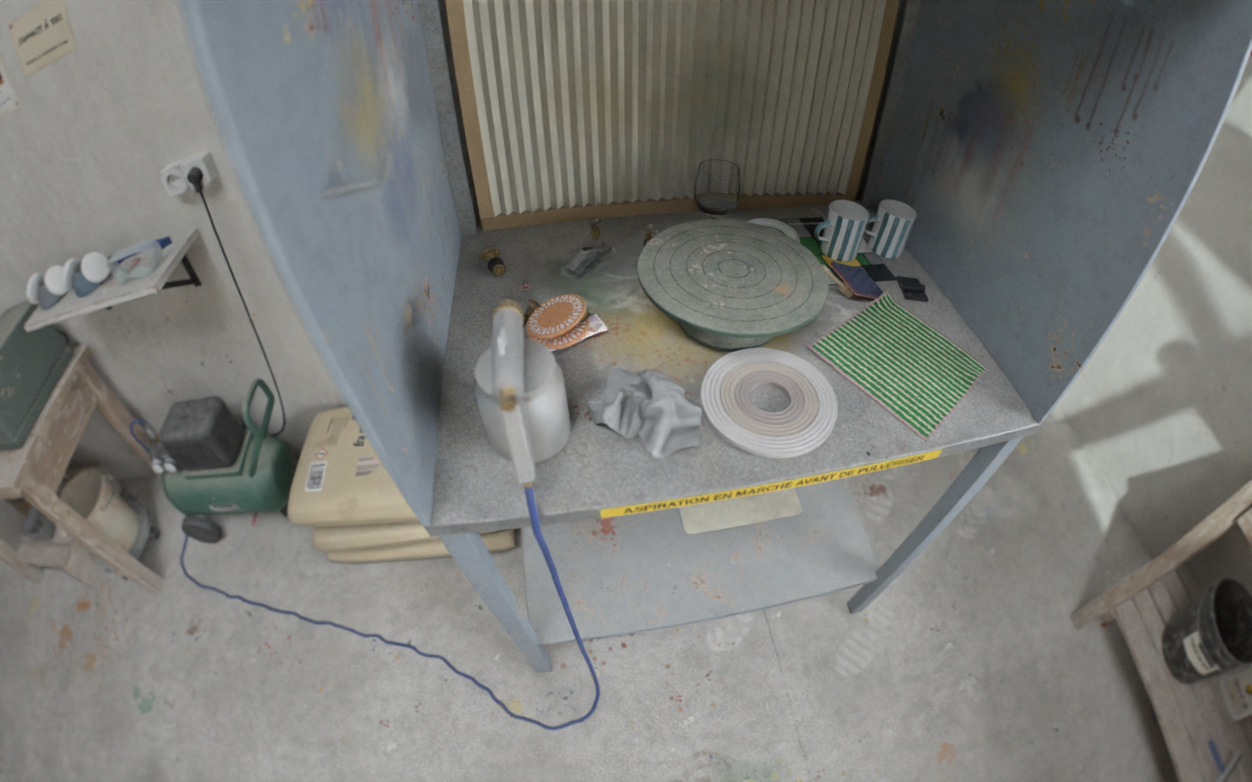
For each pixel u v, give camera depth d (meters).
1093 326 0.604
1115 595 1.148
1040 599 1.391
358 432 1.424
